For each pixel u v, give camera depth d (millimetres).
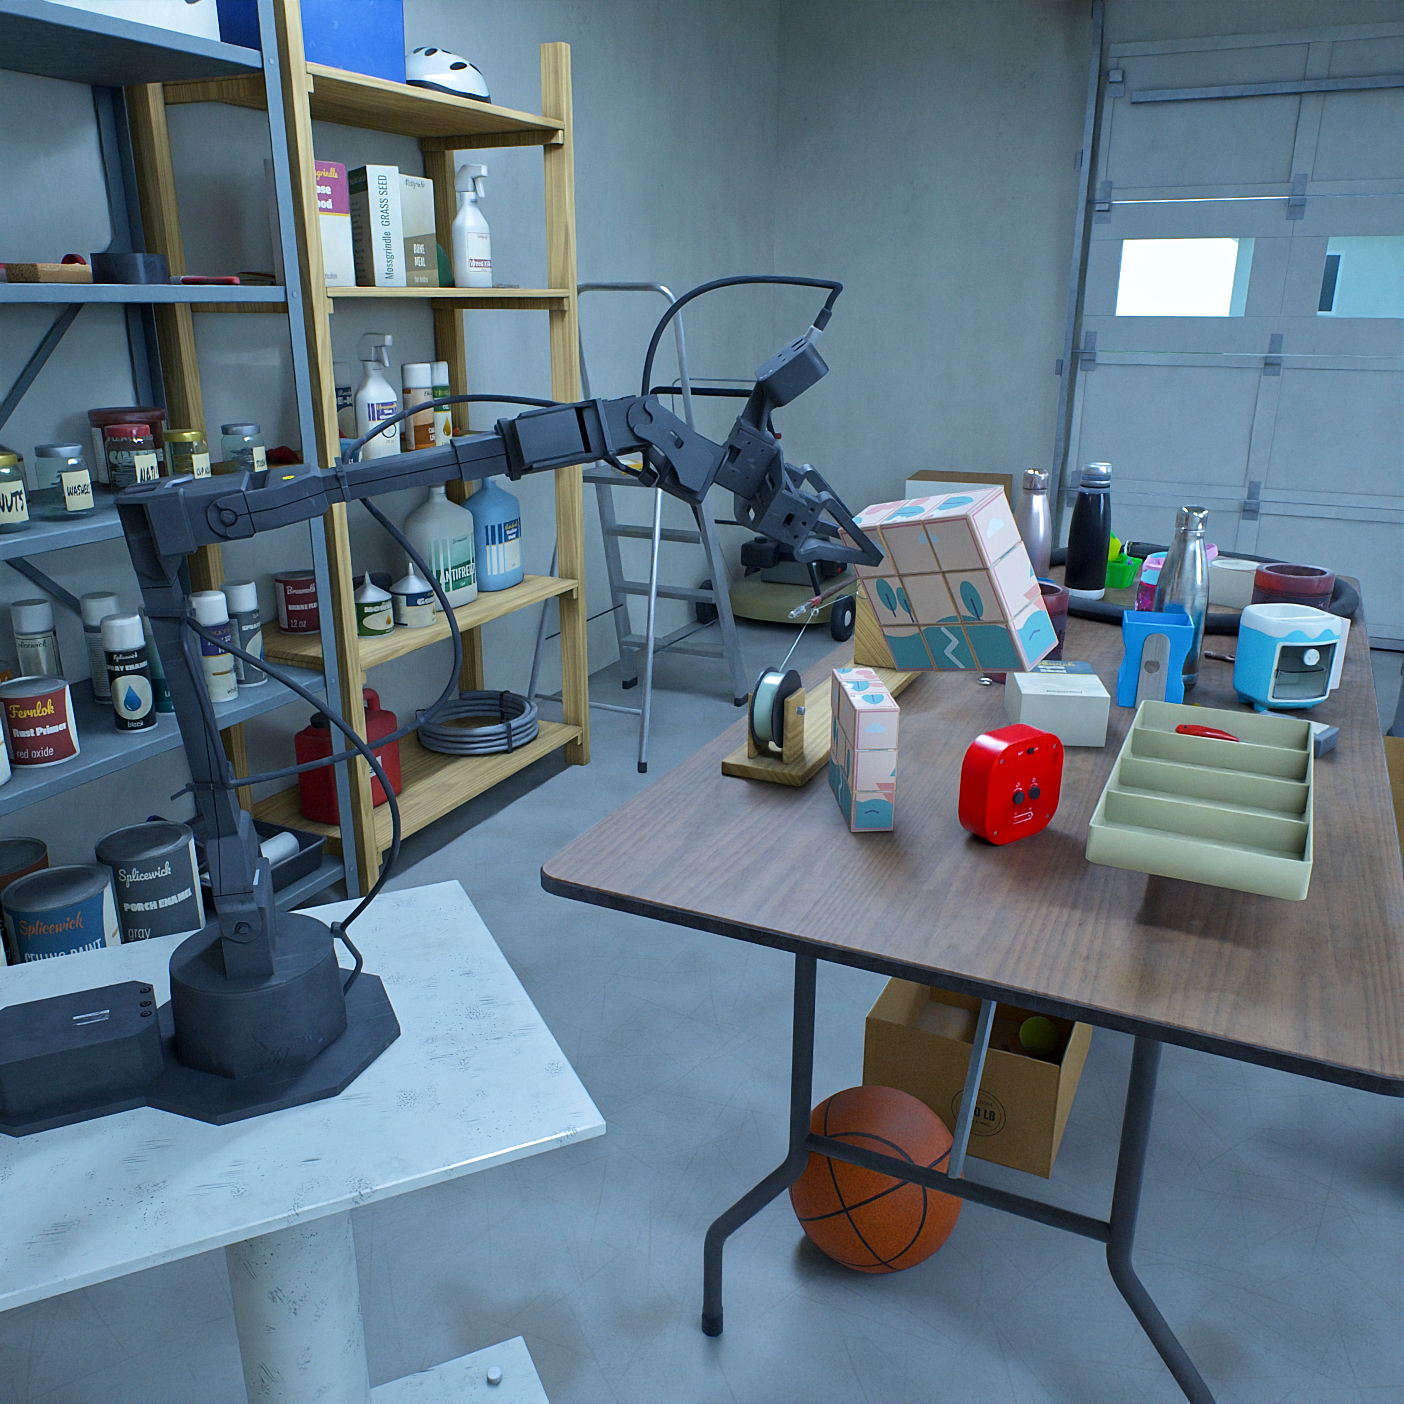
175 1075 925
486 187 3365
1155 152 4432
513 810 3148
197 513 809
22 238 2188
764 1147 1905
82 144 2267
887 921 1077
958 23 4628
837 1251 1589
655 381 4401
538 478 3804
